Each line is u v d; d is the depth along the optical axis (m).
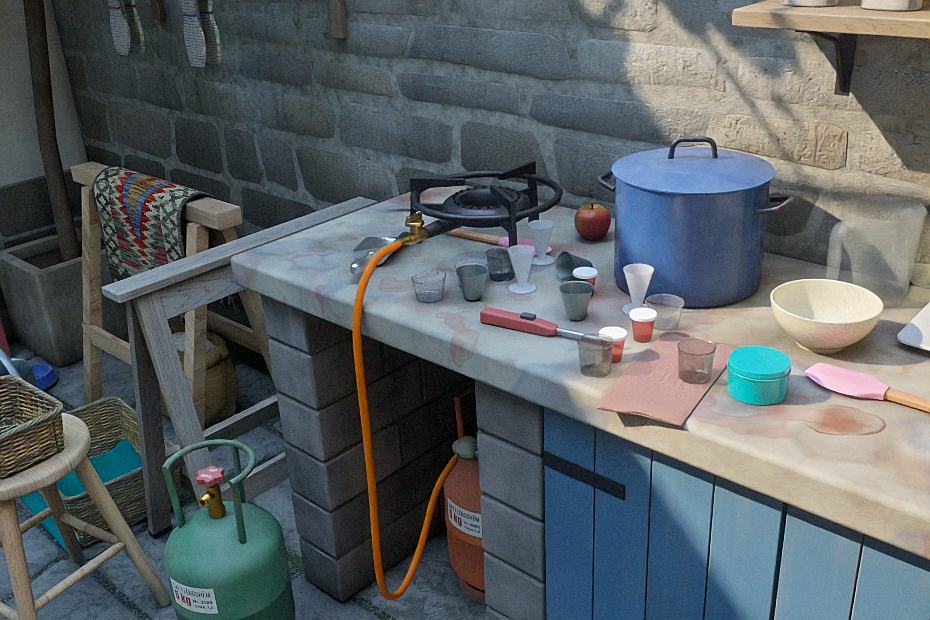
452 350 1.407
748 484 1.118
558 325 1.424
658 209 1.405
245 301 2.502
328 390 1.829
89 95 3.188
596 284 1.559
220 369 2.668
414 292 1.564
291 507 2.358
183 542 1.752
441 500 2.202
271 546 1.777
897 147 1.443
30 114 3.182
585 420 1.267
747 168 1.428
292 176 2.549
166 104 2.862
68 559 2.218
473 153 2.058
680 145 1.700
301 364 1.795
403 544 2.136
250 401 2.858
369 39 2.155
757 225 1.431
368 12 2.130
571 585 1.472
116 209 2.537
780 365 1.182
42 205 3.287
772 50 1.525
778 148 1.574
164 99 2.860
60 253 3.263
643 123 1.736
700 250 1.409
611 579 1.403
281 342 1.829
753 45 1.544
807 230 1.592
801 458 1.076
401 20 2.069
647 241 1.438
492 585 1.620
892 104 1.426
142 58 2.865
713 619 1.289
